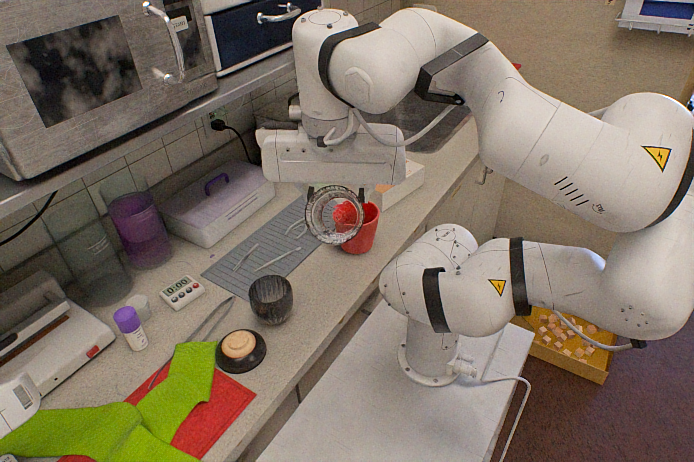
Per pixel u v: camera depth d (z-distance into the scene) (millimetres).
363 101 454
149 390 796
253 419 750
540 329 1943
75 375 831
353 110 514
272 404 777
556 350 1886
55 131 572
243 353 818
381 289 675
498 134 415
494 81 455
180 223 1089
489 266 575
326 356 984
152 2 625
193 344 859
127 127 653
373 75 432
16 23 501
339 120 538
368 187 647
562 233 2096
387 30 453
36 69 532
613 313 469
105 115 620
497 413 792
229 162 1262
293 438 772
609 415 1660
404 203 1212
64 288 1010
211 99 794
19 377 538
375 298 1128
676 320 424
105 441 725
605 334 1940
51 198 886
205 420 748
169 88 691
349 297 955
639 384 1752
